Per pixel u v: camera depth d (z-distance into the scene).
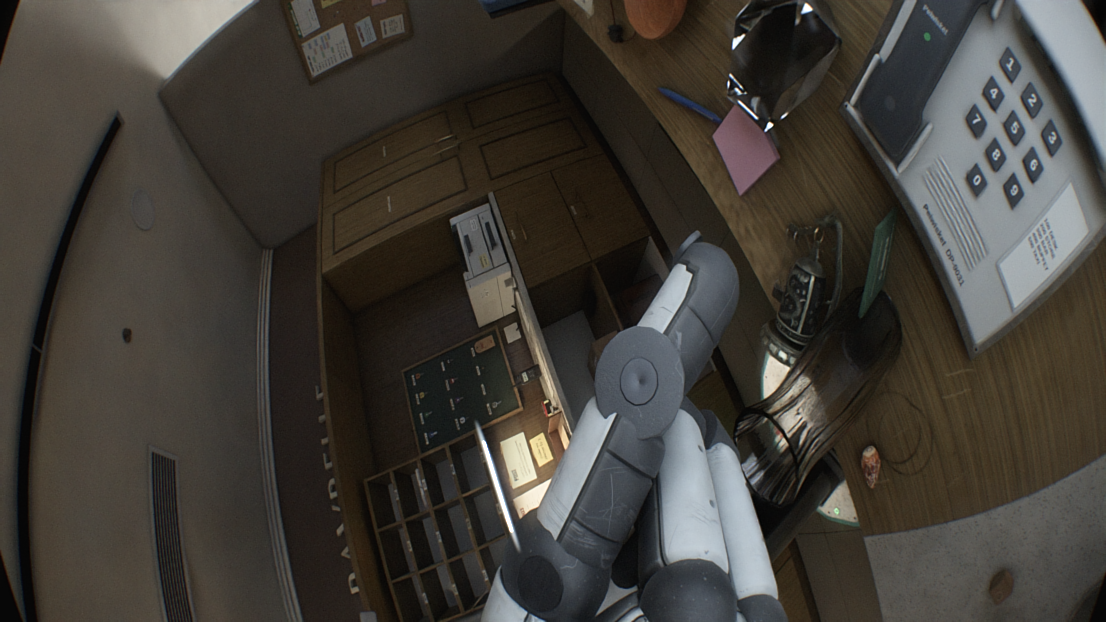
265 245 2.095
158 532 0.531
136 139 0.646
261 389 1.701
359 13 1.413
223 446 1.186
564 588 0.069
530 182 1.893
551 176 1.919
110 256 0.506
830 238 0.268
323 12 1.278
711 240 1.468
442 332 1.980
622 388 0.081
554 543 0.074
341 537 1.480
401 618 1.153
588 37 1.901
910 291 0.184
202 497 0.898
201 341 1.187
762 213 0.356
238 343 1.568
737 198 0.390
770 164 0.311
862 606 0.781
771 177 0.325
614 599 0.523
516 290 1.659
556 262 1.695
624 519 0.075
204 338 1.220
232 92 1.200
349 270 1.709
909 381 0.195
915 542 0.177
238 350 1.553
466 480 1.624
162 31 0.699
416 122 2.084
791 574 1.123
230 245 1.627
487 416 1.792
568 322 2.055
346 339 1.773
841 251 0.243
